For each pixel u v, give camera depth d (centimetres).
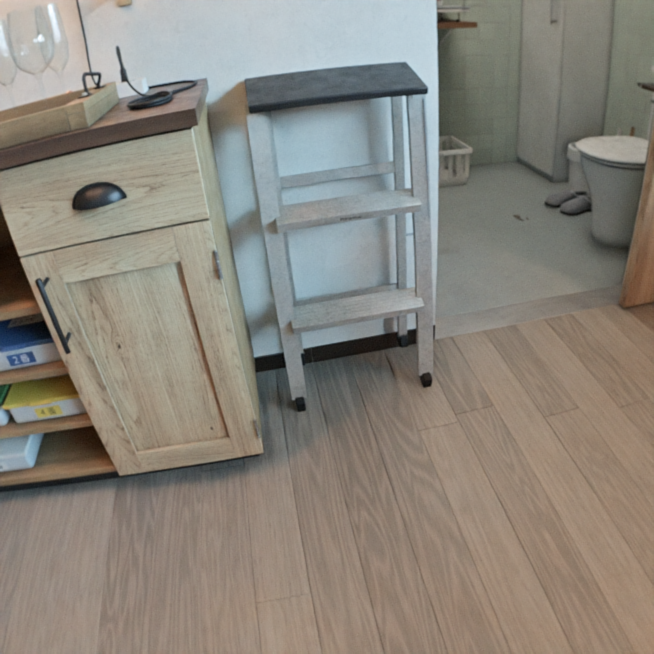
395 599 98.5
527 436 132.1
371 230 144.9
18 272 108.8
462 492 119.6
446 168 313.1
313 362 166.2
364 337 165.1
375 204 123.7
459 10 233.1
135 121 76.9
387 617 95.3
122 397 108.6
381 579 102.7
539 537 106.5
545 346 162.7
